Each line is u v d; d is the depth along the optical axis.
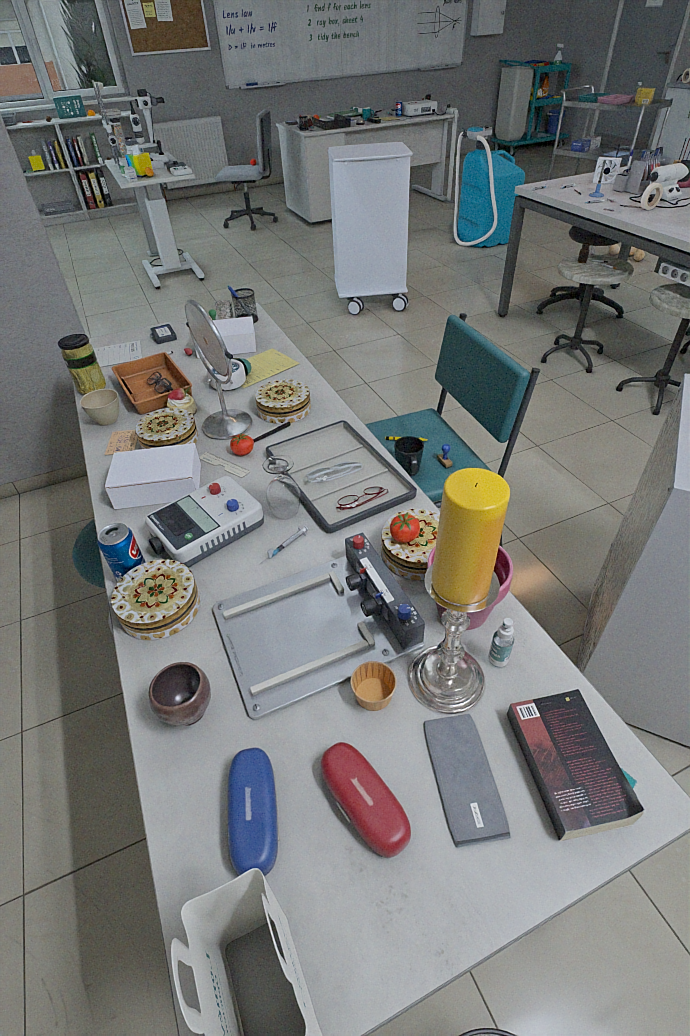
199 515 1.128
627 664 1.420
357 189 3.271
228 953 0.647
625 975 1.185
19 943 1.274
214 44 5.619
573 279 2.768
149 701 0.807
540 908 0.665
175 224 5.565
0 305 2.014
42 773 1.560
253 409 1.524
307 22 5.809
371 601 0.948
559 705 0.811
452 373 1.765
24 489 2.485
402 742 0.822
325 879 0.697
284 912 0.674
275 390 1.491
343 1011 0.605
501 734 0.824
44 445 2.406
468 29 6.486
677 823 0.726
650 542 1.155
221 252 4.855
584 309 2.972
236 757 0.776
